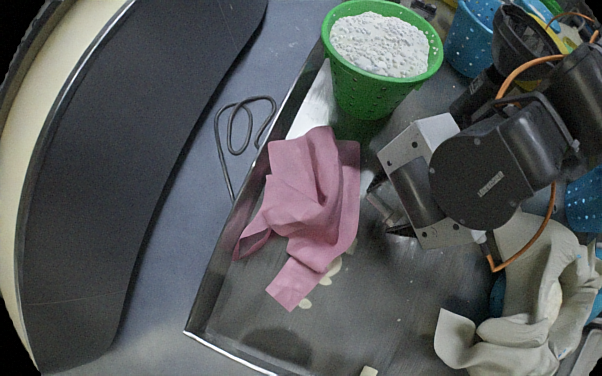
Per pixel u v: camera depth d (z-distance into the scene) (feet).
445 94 1.517
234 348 1.160
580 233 1.279
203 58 3.392
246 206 1.308
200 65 3.407
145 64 2.370
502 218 0.348
